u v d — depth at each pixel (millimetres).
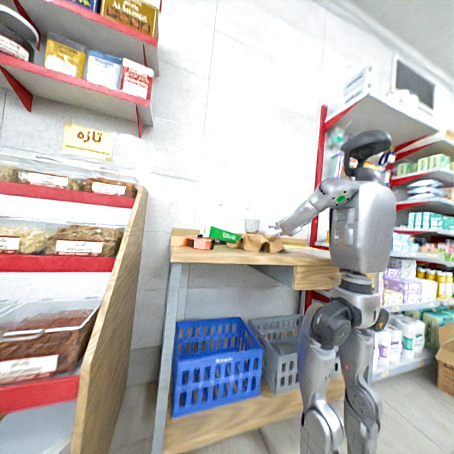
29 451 418
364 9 1541
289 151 1293
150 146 973
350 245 529
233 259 557
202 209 1073
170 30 1007
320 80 1393
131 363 945
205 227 710
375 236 518
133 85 794
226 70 1123
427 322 1357
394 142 1551
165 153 1000
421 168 1483
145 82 820
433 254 1227
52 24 762
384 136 537
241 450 716
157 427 509
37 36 737
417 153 1606
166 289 1004
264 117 1220
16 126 785
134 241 729
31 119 803
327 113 1418
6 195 623
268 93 1230
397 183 1618
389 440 805
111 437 695
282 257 620
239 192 1155
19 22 697
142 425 770
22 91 746
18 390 346
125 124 931
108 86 773
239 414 649
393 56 1688
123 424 767
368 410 578
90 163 880
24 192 637
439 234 1604
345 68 1486
